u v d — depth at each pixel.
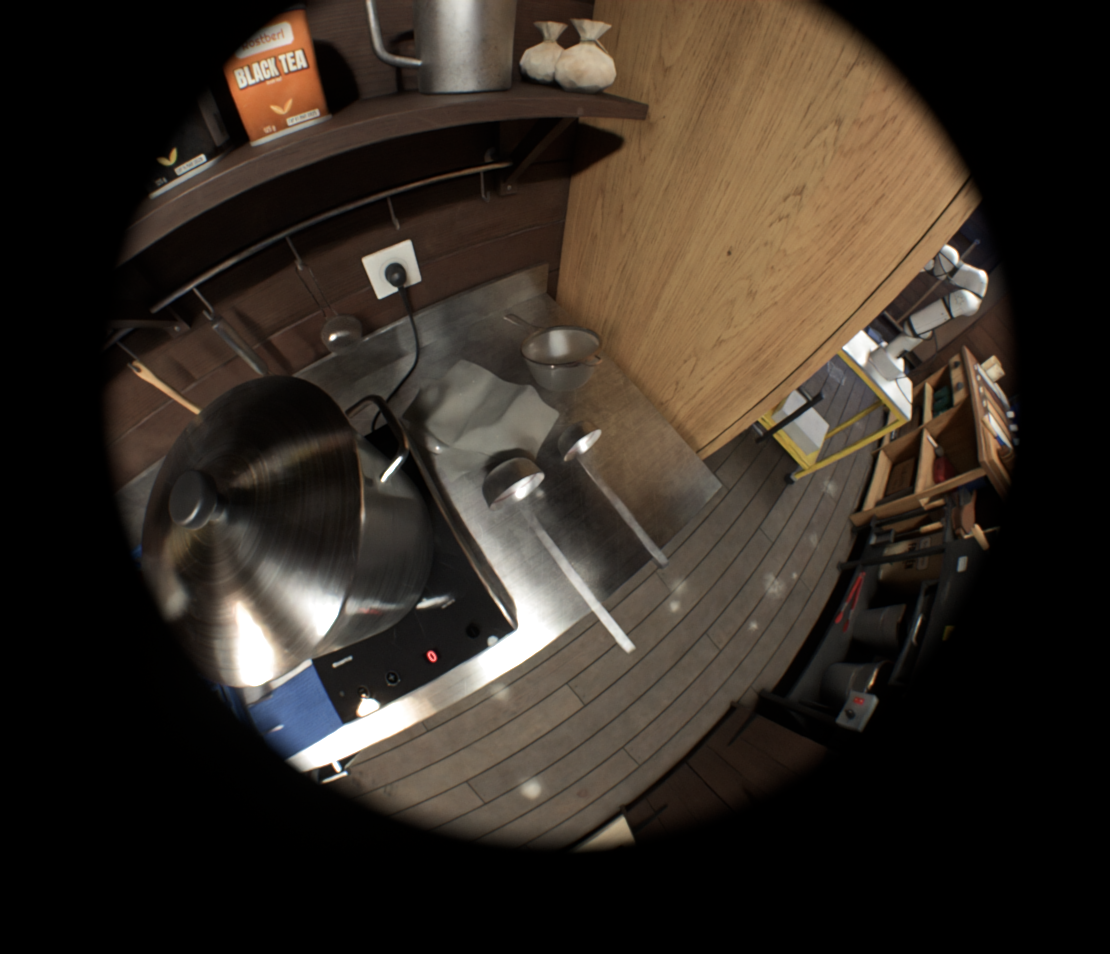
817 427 1.303
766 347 0.368
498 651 0.336
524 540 0.431
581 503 0.472
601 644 0.997
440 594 0.324
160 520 0.124
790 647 0.964
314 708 0.233
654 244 0.449
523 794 0.608
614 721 0.813
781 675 0.890
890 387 0.843
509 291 0.650
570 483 0.489
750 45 0.180
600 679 0.914
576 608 0.382
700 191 0.336
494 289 0.617
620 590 1.128
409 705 0.272
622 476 0.503
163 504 0.131
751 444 1.575
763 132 0.231
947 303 0.538
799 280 0.287
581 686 0.894
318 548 0.155
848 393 1.912
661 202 0.395
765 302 0.340
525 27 0.258
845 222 0.213
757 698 0.839
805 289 0.286
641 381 0.655
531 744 0.741
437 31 0.156
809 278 0.276
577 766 0.695
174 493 0.114
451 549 0.359
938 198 0.128
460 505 0.449
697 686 0.893
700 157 0.308
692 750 0.721
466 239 0.497
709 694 0.869
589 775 0.672
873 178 0.169
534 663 0.935
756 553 1.234
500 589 0.387
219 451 0.166
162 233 0.097
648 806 0.535
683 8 0.196
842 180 0.194
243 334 0.327
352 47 0.182
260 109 0.121
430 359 0.592
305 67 0.120
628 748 0.744
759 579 1.161
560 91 0.253
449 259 0.507
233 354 0.331
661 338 0.542
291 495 0.165
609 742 0.759
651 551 0.434
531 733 0.768
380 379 0.554
